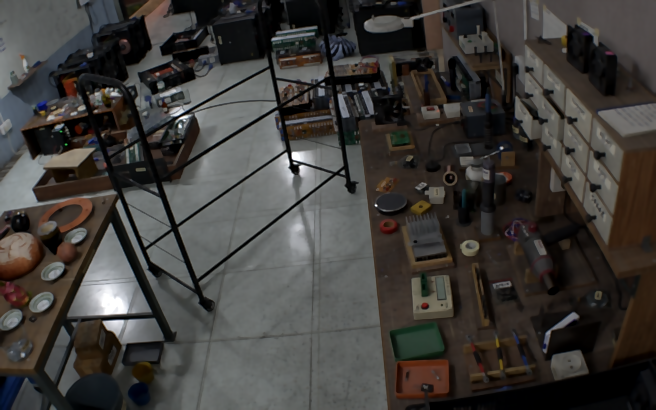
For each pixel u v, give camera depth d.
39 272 1.831
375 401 2.169
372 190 2.022
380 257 1.712
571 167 1.188
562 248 1.568
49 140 4.706
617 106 1.006
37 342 1.527
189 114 4.510
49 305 1.635
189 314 2.770
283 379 2.341
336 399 2.210
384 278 1.631
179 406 2.282
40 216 2.165
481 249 1.662
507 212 1.788
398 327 1.462
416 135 2.311
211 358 2.499
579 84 1.128
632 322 1.063
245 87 5.234
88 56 5.561
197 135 4.501
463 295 1.517
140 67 6.484
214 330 2.651
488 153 2.101
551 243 1.525
